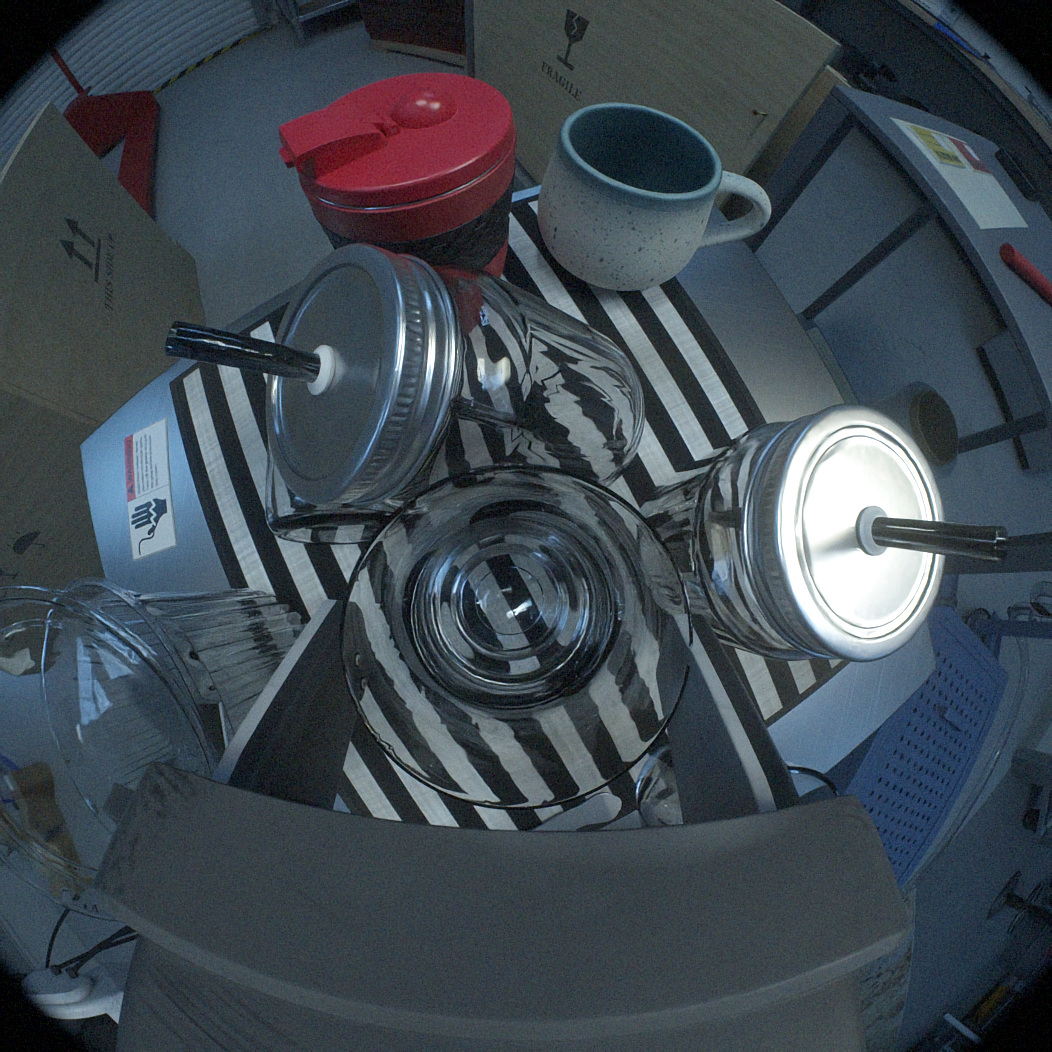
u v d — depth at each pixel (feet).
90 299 1.453
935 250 3.574
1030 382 2.737
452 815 0.754
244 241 3.123
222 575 0.776
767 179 1.764
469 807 0.757
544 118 2.502
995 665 2.558
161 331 2.243
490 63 2.488
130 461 0.777
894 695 0.823
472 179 0.440
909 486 0.364
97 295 1.522
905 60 2.228
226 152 3.206
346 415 0.364
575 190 0.586
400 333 0.312
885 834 2.421
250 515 0.776
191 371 0.790
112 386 1.602
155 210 3.119
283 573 0.772
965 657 2.559
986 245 0.543
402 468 0.377
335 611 0.328
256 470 0.783
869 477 0.362
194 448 0.779
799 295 3.321
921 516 0.363
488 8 1.949
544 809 0.763
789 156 0.878
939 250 3.584
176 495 0.781
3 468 1.080
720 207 1.841
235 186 3.169
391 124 0.395
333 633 0.303
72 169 1.098
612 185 0.539
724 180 0.582
